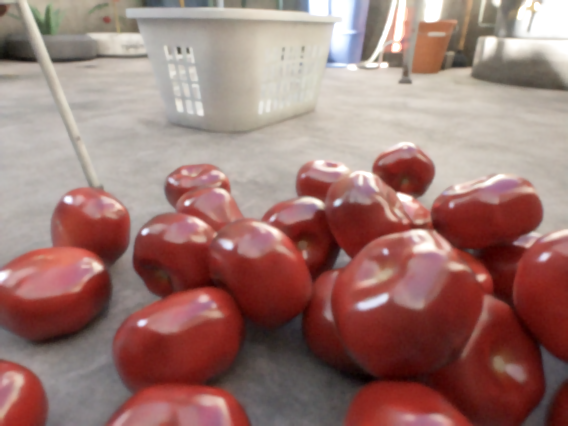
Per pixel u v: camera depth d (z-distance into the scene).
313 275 0.377
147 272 0.342
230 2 3.493
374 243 0.245
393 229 0.312
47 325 0.306
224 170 0.718
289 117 1.127
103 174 0.687
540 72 1.763
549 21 1.744
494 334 0.241
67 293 0.309
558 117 1.207
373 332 0.200
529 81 1.806
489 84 1.902
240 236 0.277
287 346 0.326
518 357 0.244
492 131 1.028
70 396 0.280
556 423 0.222
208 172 0.526
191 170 0.542
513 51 1.837
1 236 0.484
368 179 0.330
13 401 0.215
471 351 0.232
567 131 1.041
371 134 0.979
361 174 0.336
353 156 0.810
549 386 0.295
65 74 1.959
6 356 0.312
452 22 2.158
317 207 0.369
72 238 0.376
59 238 0.386
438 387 0.234
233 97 0.915
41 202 0.577
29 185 0.635
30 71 2.041
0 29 2.569
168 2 3.089
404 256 0.215
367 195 0.315
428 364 0.196
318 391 0.287
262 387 0.289
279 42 0.943
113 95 1.429
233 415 0.200
